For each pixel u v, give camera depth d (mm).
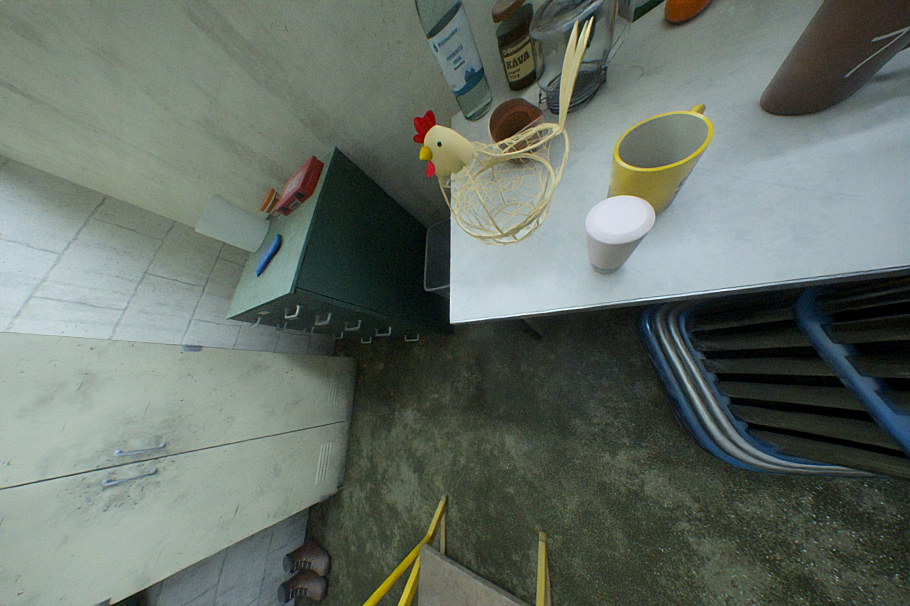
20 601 505
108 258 949
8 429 535
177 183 907
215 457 884
